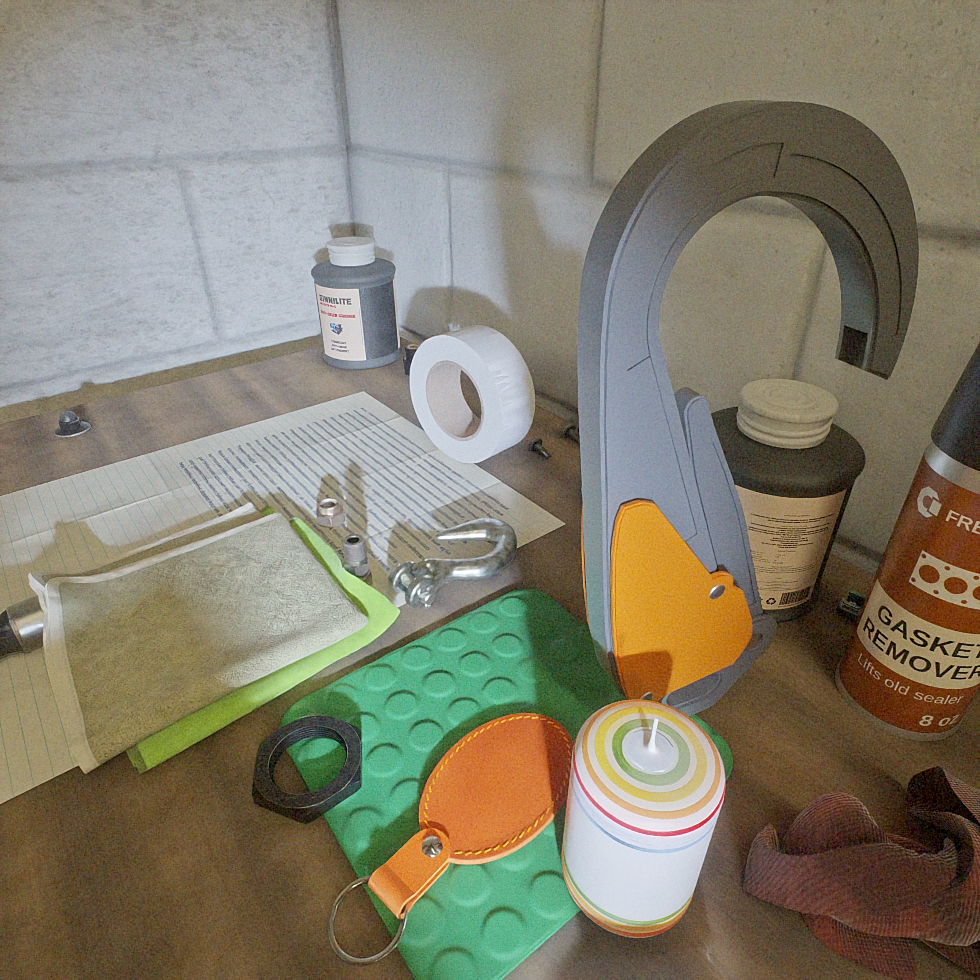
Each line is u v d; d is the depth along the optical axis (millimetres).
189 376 805
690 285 487
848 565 431
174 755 314
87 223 676
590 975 236
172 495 506
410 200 738
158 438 588
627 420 214
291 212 797
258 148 746
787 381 373
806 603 389
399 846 273
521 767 298
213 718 320
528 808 282
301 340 875
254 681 343
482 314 702
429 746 314
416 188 721
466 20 577
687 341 506
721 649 299
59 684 331
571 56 503
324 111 773
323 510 464
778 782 300
